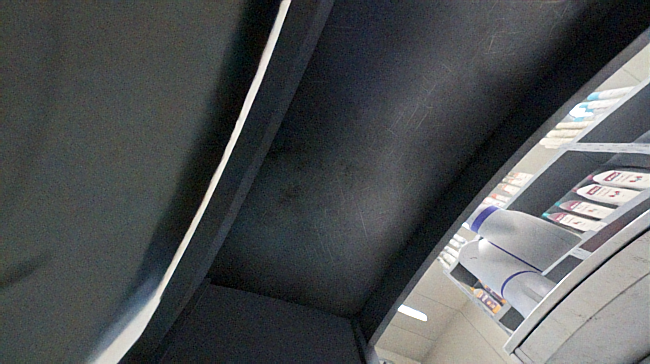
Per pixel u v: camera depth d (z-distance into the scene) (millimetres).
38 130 98
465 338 4174
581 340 538
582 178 2016
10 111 90
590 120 1999
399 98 344
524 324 589
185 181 243
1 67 83
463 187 395
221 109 239
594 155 1947
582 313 527
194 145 219
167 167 192
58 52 92
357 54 311
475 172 388
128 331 377
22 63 86
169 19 126
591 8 354
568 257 1623
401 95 343
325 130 340
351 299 481
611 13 355
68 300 180
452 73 347
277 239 394
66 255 149
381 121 352
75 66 97
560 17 350
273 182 354
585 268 538
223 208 232
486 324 3989
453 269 2188
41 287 149
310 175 362
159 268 329
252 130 210
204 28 155
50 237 131
